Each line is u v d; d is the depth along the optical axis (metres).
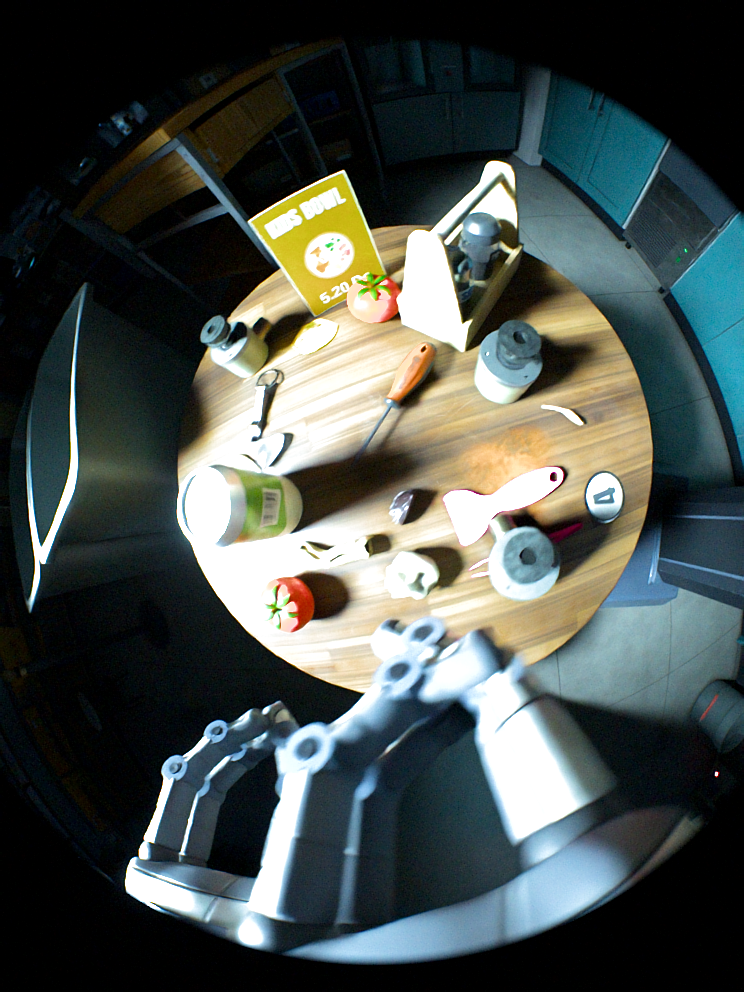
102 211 0.289
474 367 0.258
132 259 1.210
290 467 0.296
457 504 0.256
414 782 0.605
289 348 0.303
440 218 0.998
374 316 0.253
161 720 1.332
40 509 0.278
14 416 1.270
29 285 0.744
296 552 0.282
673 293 0.639
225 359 0.267
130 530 0.411
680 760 0.592
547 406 0.239
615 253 0.796
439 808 0.478
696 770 0.521
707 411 0.709
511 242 0.208
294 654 0.291
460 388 0.261
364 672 0.274
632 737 0.725
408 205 1.036
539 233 0.890
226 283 1.257
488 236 0.181
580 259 0.848
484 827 0.371
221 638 1.177
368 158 0.936
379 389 0.278
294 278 0.240
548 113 0.438
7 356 1.043
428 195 1.013
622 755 0.724
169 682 1.285
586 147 0.470
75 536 0.296
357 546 0.259
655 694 0.723
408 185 1.039
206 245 0.715
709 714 0.507
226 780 0.098
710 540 0.368
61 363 0.360
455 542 0.259
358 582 0.278
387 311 0.250
